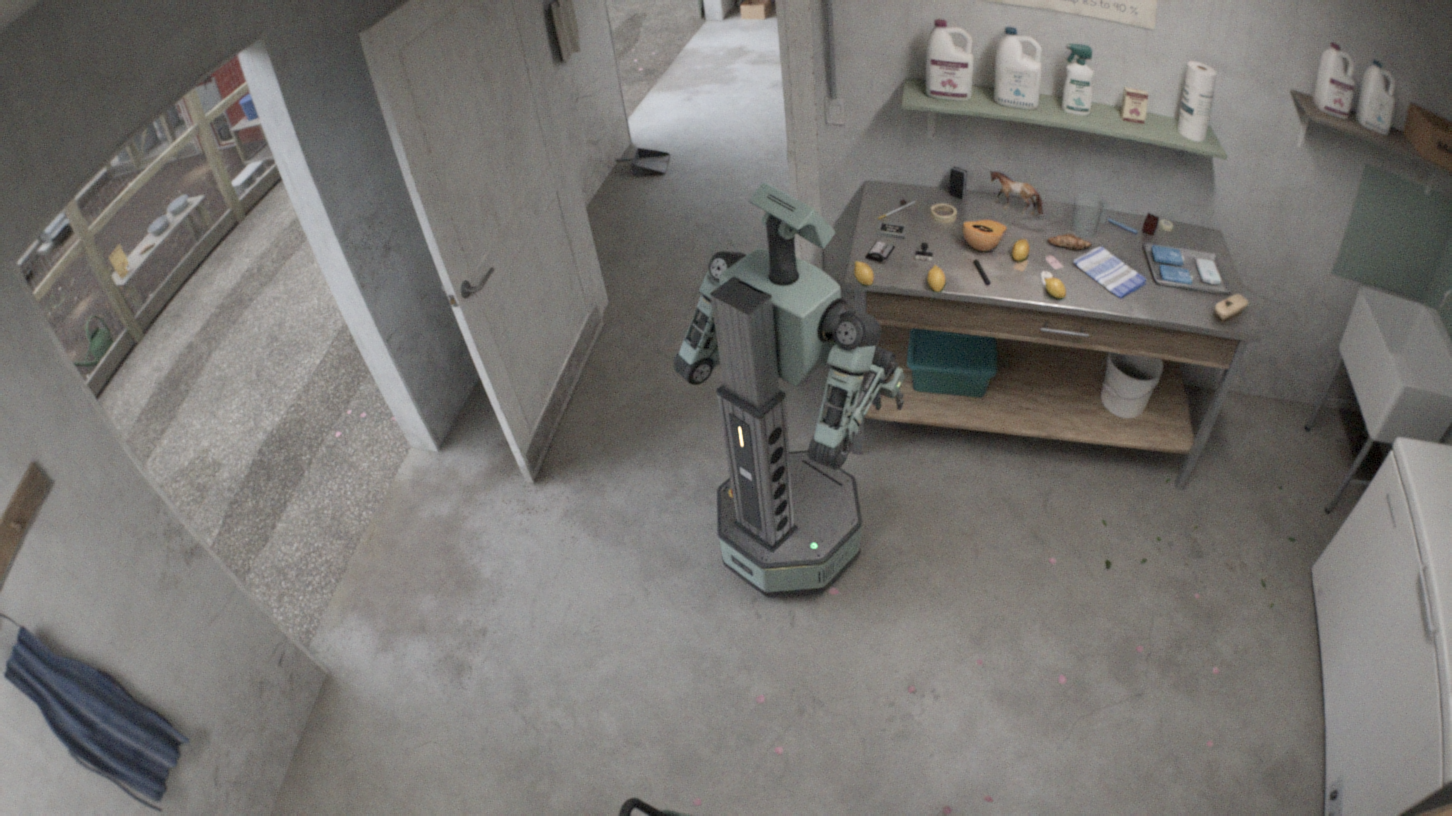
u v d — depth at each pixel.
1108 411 3.030
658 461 3.350
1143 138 2.320
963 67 2.407
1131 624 2.594
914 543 2.960
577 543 3.106
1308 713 2.166
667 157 5.073
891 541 2.978
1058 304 2.451
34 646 1.292
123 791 1.582
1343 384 3.004
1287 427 3.090
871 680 2.605
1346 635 2.105
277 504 3.375
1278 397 3.208
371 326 2.949
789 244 2.044
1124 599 2.669
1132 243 2.651
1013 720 2.428
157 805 1.726
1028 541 2.902
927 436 3.301
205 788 1.983
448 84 2.320
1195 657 2.449
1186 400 3.278
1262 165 2.419
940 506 3.059
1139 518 2.897
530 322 3.172
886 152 2.923
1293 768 2.038
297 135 2.287
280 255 4.954
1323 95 1.964
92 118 1.388
